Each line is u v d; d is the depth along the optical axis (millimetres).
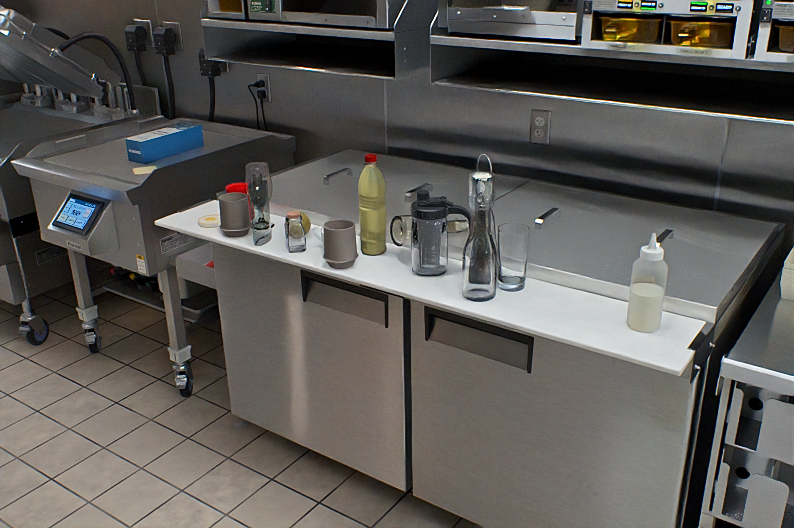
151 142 2918
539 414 1949
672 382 1709
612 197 2308
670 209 2204
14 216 3183
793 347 1673
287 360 2452
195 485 2597
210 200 2442
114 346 3472
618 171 2524
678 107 1896
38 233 3351
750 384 1594
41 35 3248
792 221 2270
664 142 2407
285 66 2556
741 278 1809
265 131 3279
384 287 1849
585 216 2163
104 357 3385
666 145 2407
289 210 2286
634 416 1793
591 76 2293
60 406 3042
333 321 2270
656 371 1605
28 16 4088
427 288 1834
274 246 2091
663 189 2458
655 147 2428
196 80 3529
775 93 2027
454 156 2867
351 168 2629
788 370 1588
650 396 1752
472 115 2766
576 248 1953
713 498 1815
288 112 3270
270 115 3336
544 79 2262
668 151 2409
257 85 3257
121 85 3723
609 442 1857
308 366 2403
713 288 1729
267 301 2412
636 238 2008
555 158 2637
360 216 1989
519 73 2359
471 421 2089
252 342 2525
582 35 1934
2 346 3491
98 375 3249
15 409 3029
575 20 1980
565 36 2005
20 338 3556
